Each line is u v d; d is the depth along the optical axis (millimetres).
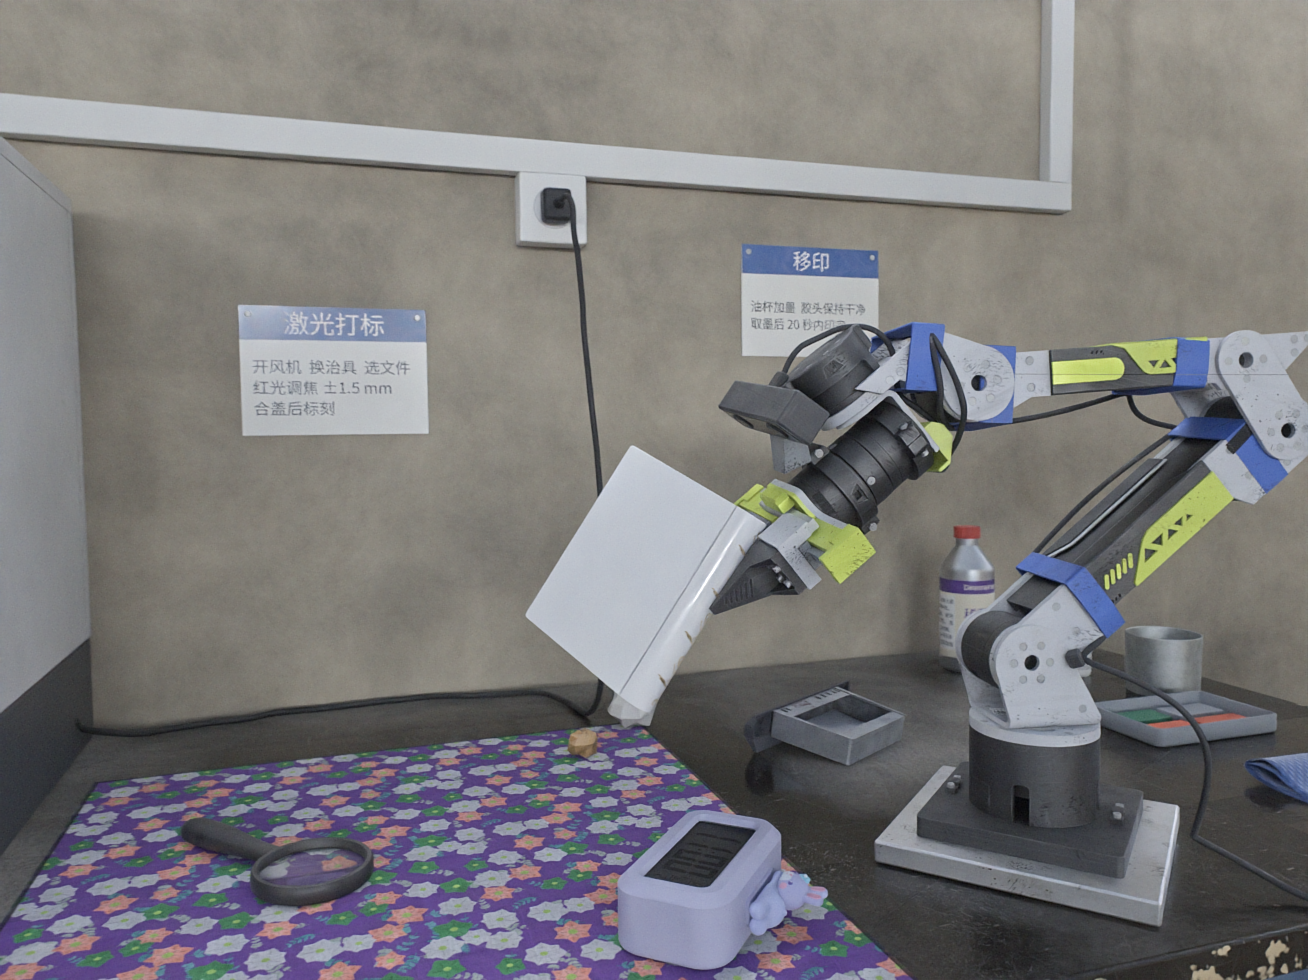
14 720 797
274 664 1153
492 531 1227
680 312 1292
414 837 782
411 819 819
